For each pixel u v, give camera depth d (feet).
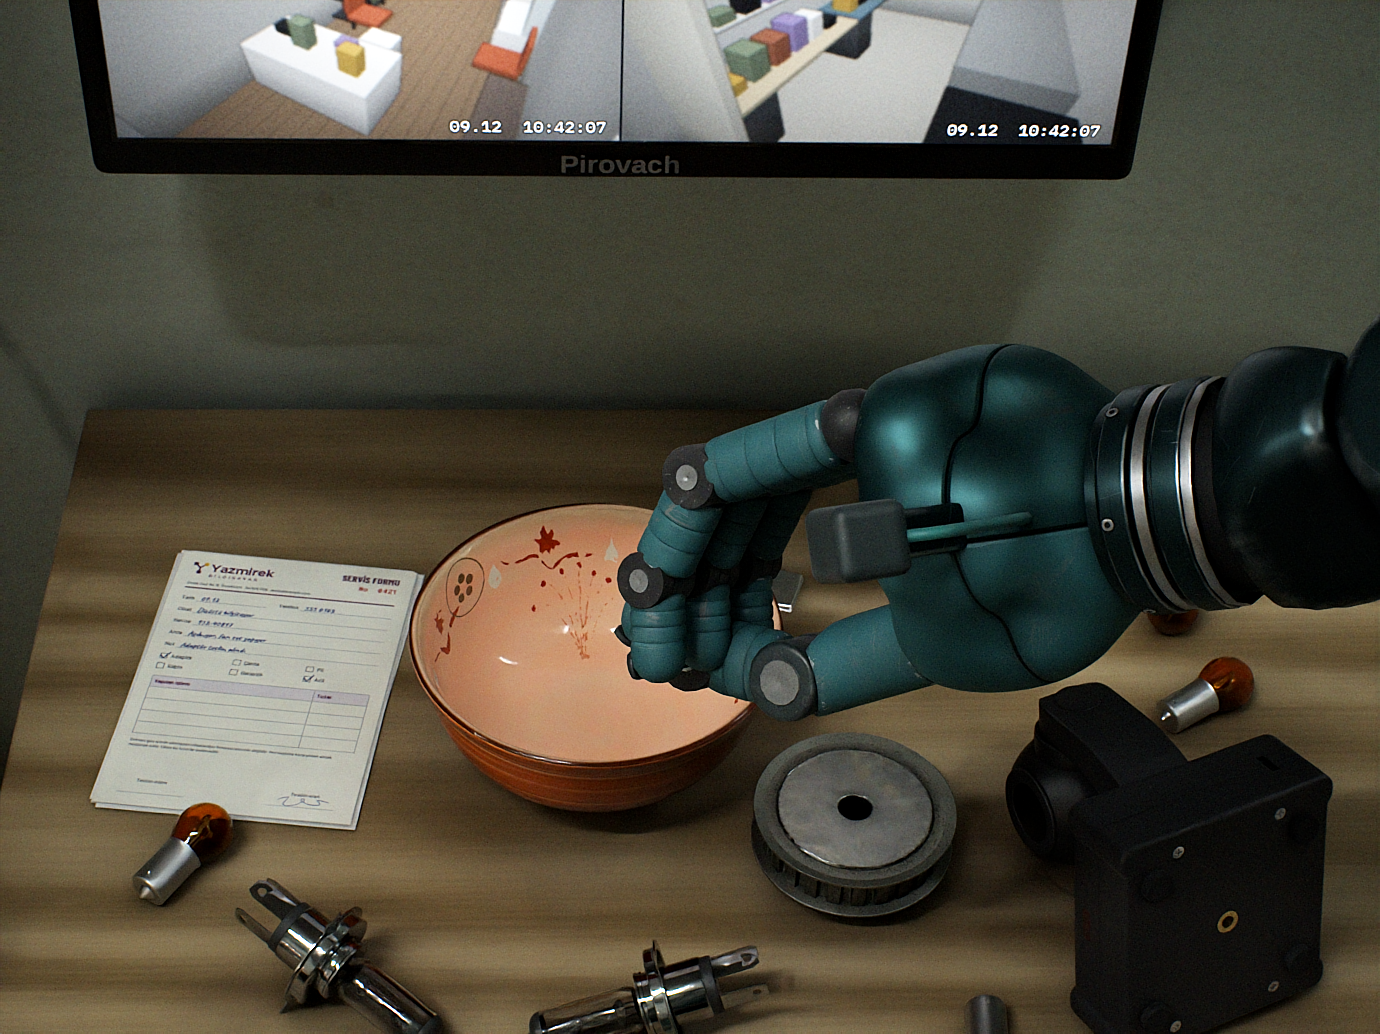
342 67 3.030
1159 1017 2.842
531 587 3.293
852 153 3.157
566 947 3.003
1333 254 3.735
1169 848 2.751
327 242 3.628
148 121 3.069
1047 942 3.039
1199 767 2.857
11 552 4.016
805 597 3.495
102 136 3.084
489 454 3.705
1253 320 3.814
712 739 2.959
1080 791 3.015
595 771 2.926
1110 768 2.911
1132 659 3.426
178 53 3.006
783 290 3.730
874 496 2.012
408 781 3.199
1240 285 3.766
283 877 3.069
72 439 3.860
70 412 3.823
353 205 3.586
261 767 3.200
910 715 3.326
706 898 3.071
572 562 3.300
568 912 3.045
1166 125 3.561
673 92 3.078
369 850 3.108
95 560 3.494
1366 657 3.448
